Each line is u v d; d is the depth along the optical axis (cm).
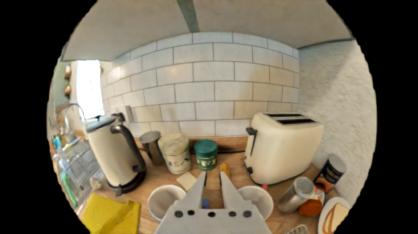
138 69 29.7
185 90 33.8
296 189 11.2
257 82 32.8
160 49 27.6
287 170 18.8
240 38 26.8
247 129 23.7
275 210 13.6
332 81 13.7
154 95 34.0
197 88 33.6
